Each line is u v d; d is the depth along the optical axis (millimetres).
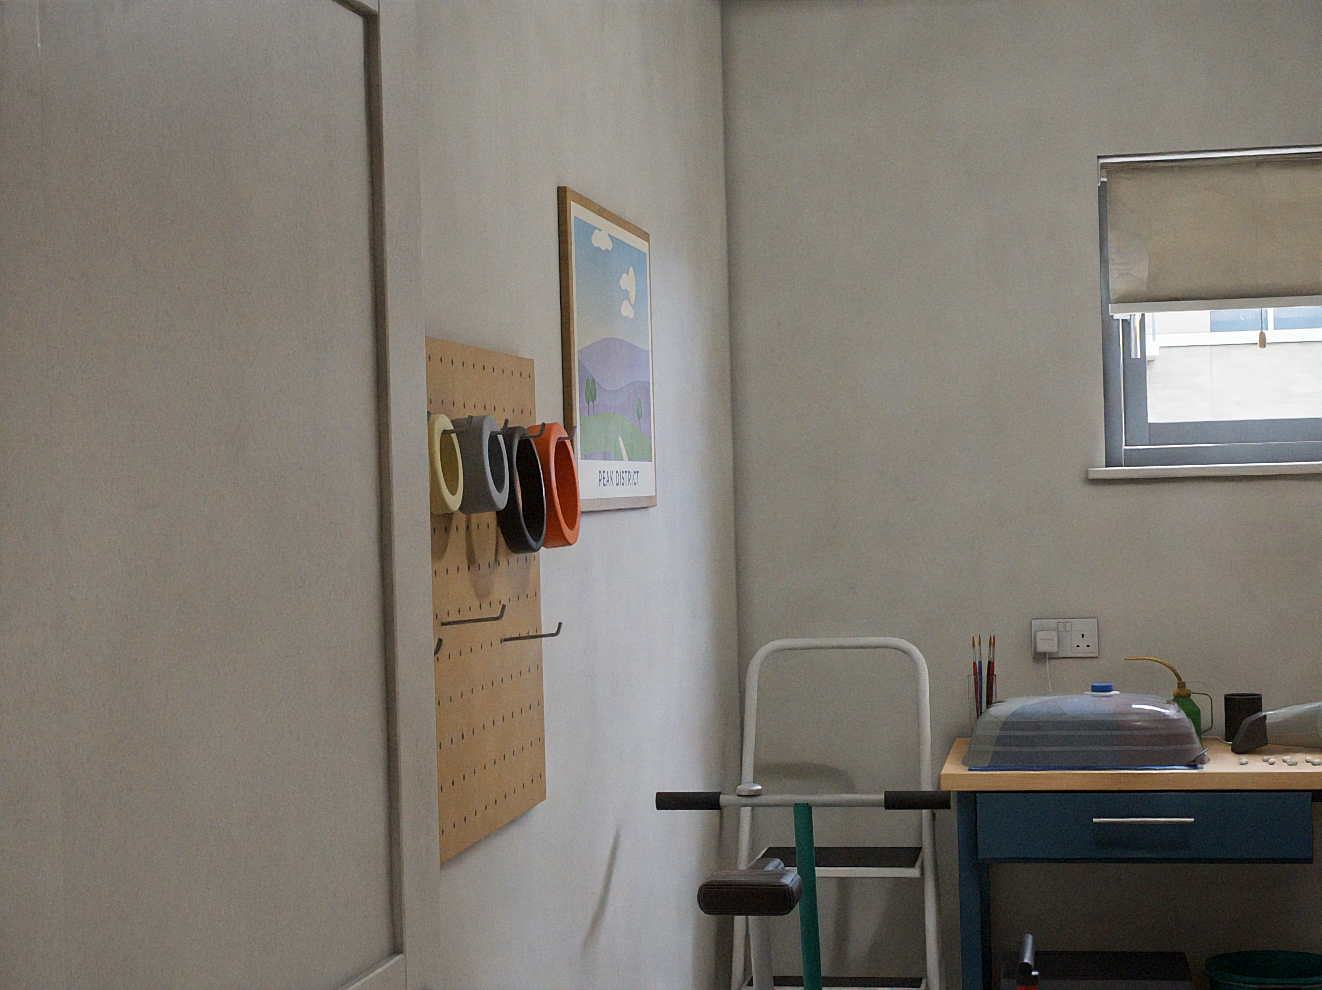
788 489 5260
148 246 1607
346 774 1970
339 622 1963
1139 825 4502
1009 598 5175
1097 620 5141
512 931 3110
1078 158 5140
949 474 5196
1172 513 5110
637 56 4209
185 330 1665
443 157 2868
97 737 1510
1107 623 5137
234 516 1745
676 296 4561
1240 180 5096
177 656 1637
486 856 2984
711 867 4803
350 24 2031
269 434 1819
